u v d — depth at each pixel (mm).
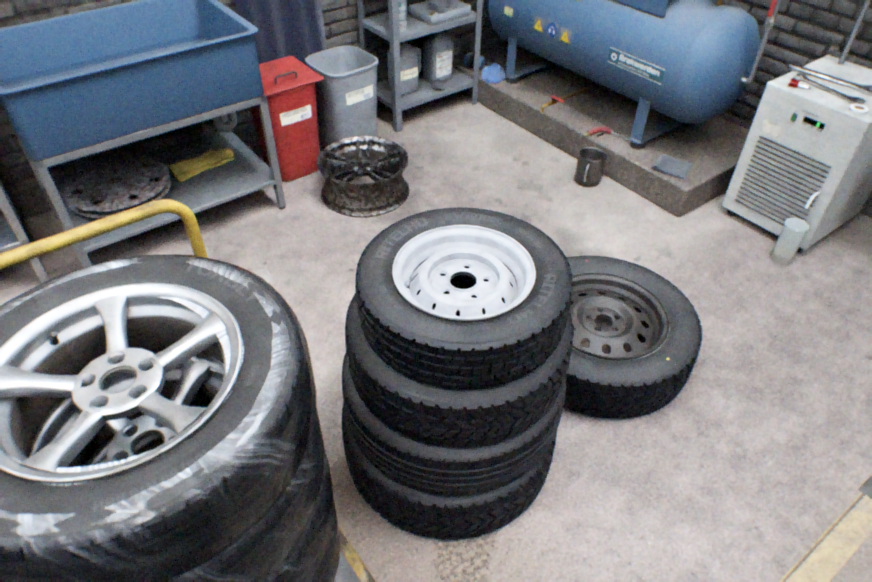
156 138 3016
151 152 2971
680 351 2026
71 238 1256
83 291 1182
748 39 2615
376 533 1781
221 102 2456
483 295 1516
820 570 1711
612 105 3359
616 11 2827
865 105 2350
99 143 2269
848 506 1847
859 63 2674
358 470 1740
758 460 1959
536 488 1777
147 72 2233
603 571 1706
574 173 3149
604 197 2997
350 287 2529
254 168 2873
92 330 1179
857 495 1873
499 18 3358
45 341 1133
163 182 2666
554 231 2803
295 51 3131
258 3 2894
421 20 3287
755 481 1906
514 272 1583
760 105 2549
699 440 2011
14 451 976
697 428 2044
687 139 3100
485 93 3609
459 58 3871
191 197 2703
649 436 2021
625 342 2103
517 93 3457
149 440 1429
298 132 2943
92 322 1178
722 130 3167
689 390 2157
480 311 1469
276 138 2910
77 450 976
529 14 3170
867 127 2272
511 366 1398
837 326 2382
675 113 2791
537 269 1528
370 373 1490
